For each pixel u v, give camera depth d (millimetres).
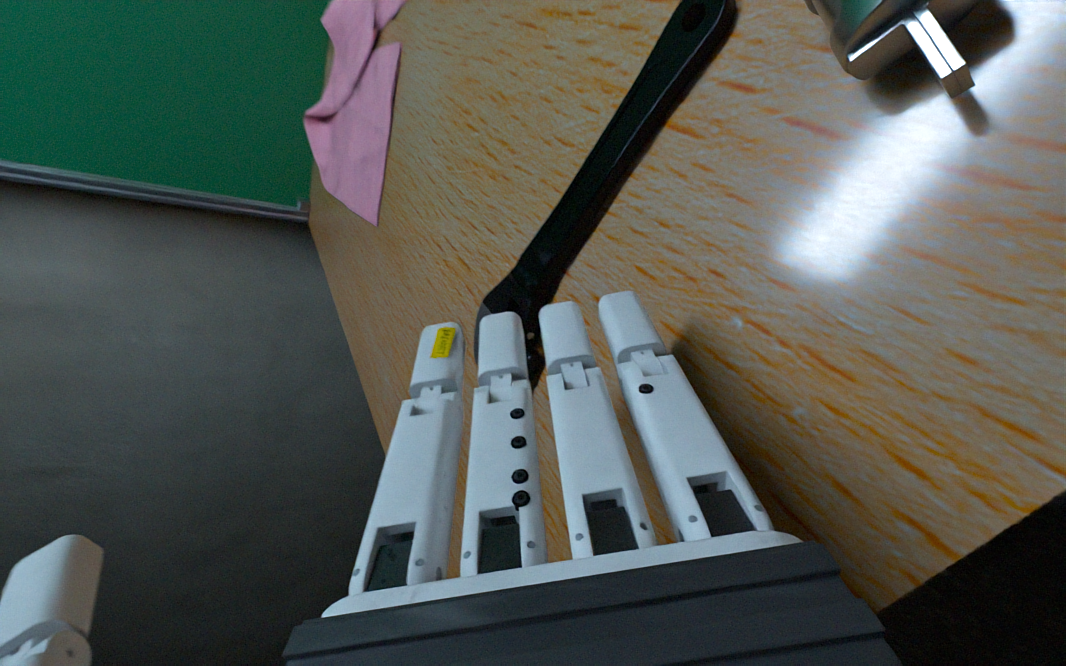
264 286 865
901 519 107
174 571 1218
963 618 633
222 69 605
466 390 290
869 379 113
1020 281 92
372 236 462
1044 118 89
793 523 127
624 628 52
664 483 82
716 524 72
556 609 54
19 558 954
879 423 111
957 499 99
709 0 142
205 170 664
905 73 108
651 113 160
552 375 114
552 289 218
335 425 1192
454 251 306
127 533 1059
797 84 127
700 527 71
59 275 692
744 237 140
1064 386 87
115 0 520
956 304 100
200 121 627
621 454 86
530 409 105
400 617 56
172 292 788
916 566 105
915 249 106
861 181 115
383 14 432
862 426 114
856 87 116
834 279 119
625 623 52
